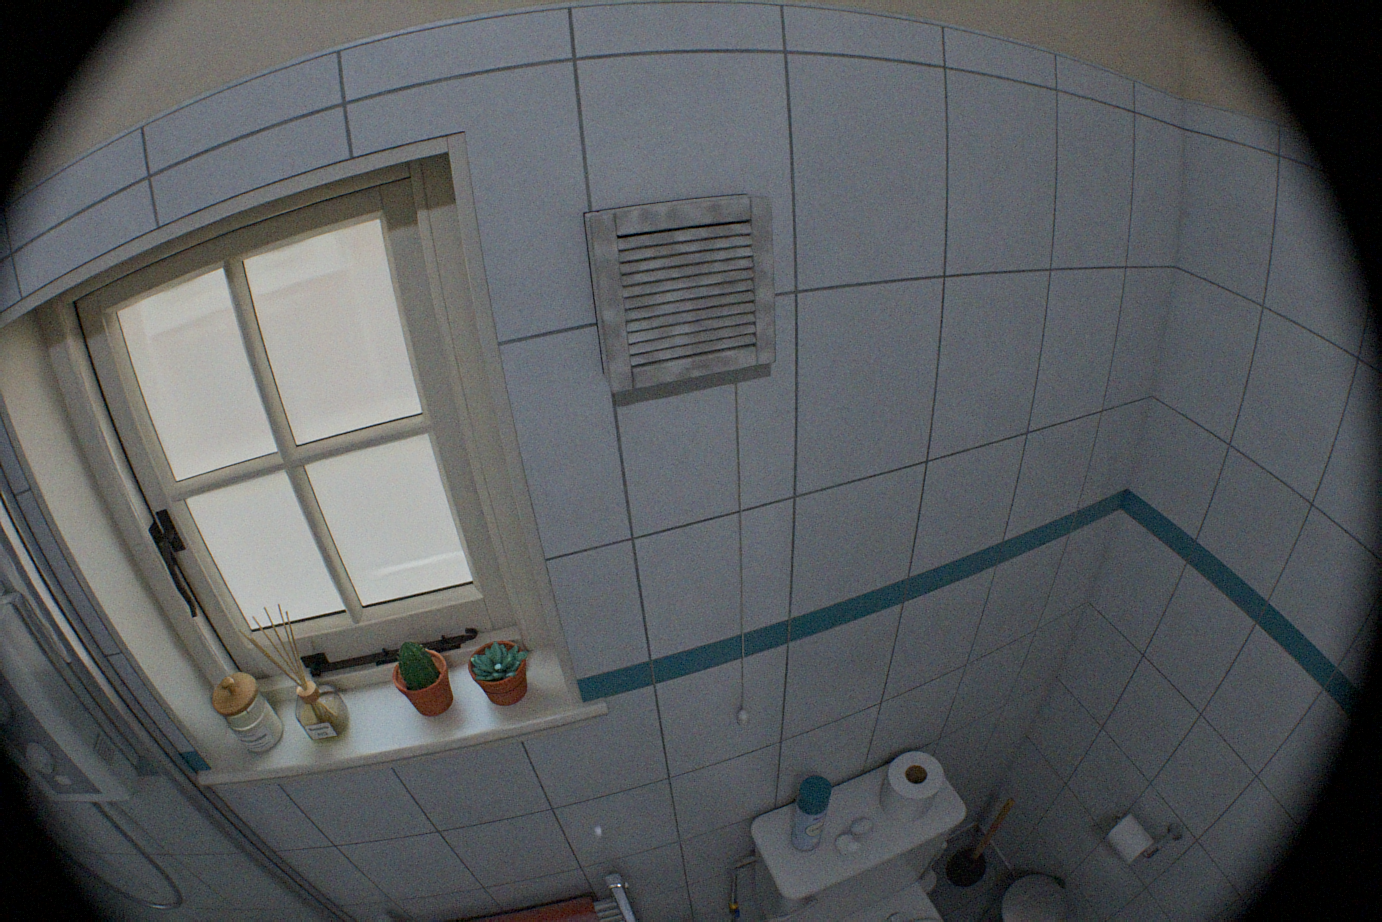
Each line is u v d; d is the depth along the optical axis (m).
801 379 0.692
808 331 0.665
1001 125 0.602
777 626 0.876
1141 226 0.741
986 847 1.637
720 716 0.942
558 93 0.475
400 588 0.876
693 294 0.553
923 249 0.656
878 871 1.063
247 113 0.389
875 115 0.562
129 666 0.587
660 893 1.240
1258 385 0.693
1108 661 1.148
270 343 0.655
